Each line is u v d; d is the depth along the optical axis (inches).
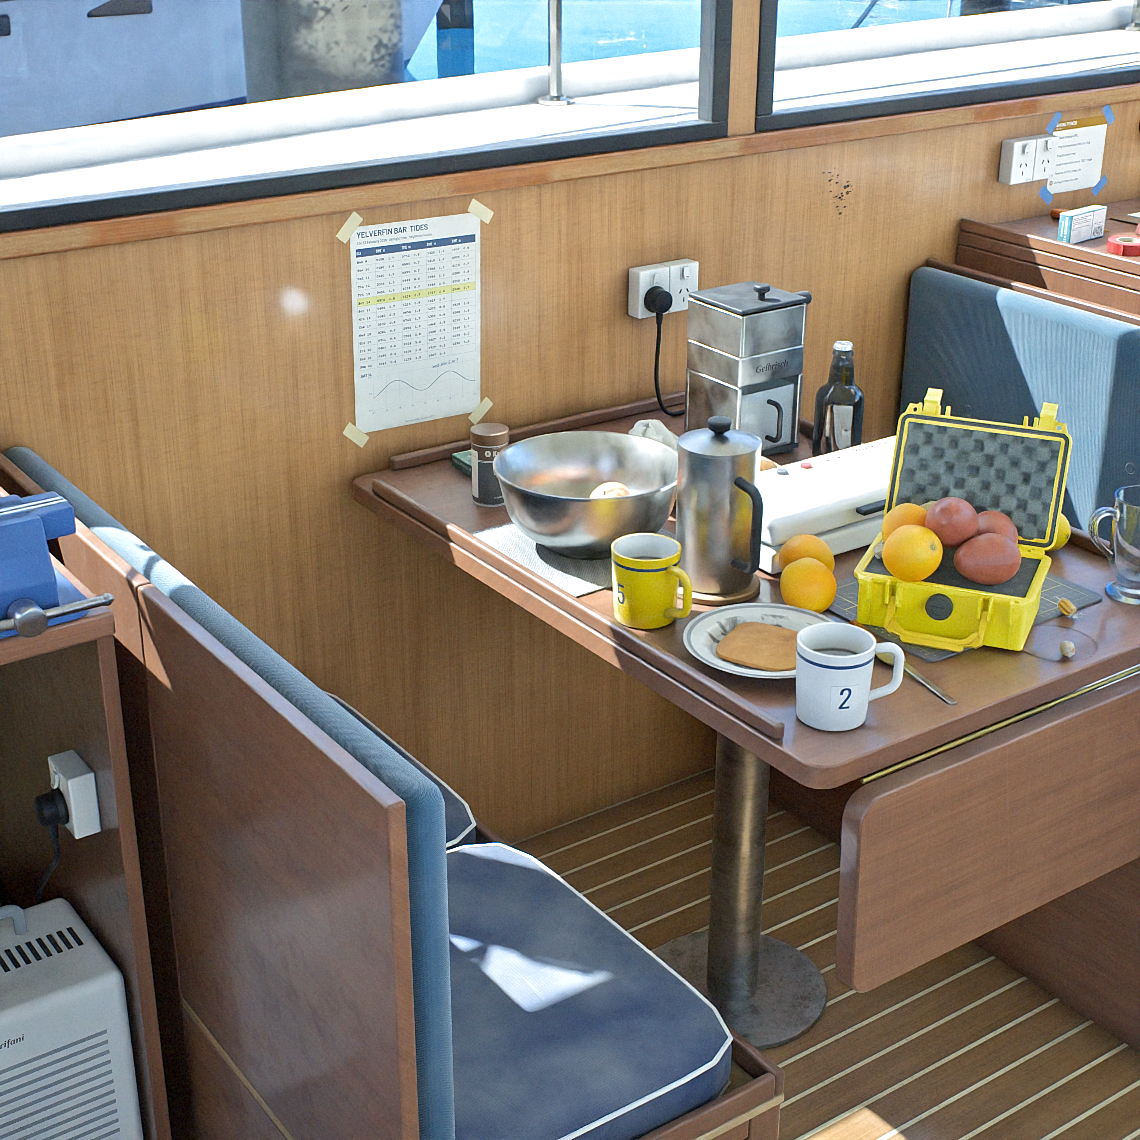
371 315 95.65
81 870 78.47
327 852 59.77
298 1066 67.39
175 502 92.56
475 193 96.33
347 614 101.53
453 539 88.82
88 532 74.97
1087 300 112.82
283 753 60.99
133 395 89.10
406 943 57.19
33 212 82.80
